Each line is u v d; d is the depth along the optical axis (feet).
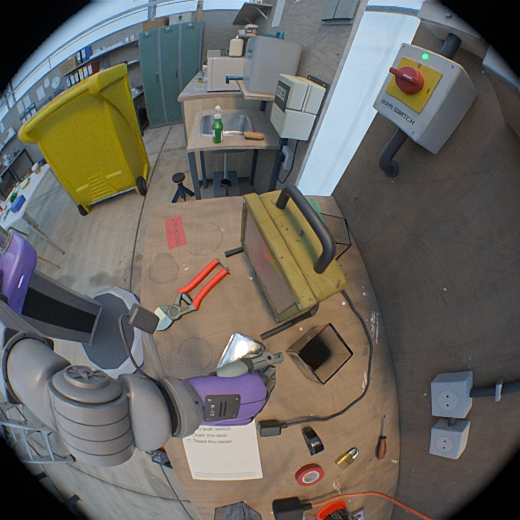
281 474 0.671
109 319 2.594
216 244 1.328
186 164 5.764
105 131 2.432
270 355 0.751
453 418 0.395
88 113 1.728
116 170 3.585
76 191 3.220
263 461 0.719
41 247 3.321
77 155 2.413
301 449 0.785
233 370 0.593
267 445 0.784
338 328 1.198
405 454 0.658
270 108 2.777
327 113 2.962
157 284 1.128
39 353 0.167
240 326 1.112
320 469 0.662
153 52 3.022
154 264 1.182
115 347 2.412
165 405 0.325
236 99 2.991
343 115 2.542
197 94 2.653
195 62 4.345
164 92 5.292
